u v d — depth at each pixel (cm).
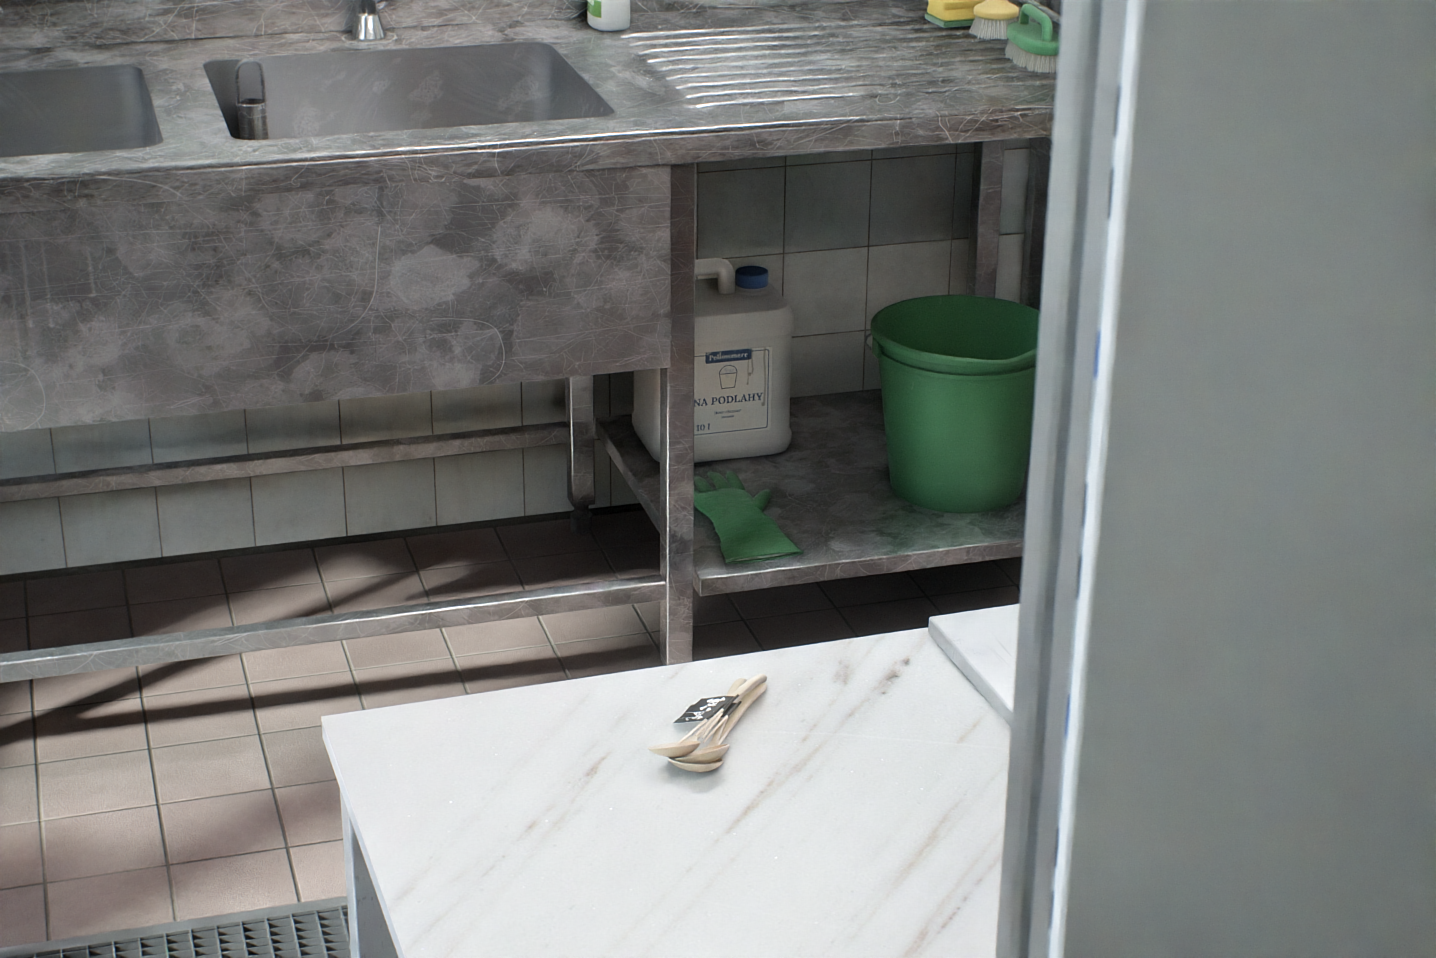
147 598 377.8
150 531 386.8
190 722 342.0
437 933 168.6
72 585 381.7
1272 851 58.0
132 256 296.3
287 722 342.3
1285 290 51.4
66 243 293.2
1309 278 51.5
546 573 387.6
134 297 298.5
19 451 374.9
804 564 346.1
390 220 304.1
